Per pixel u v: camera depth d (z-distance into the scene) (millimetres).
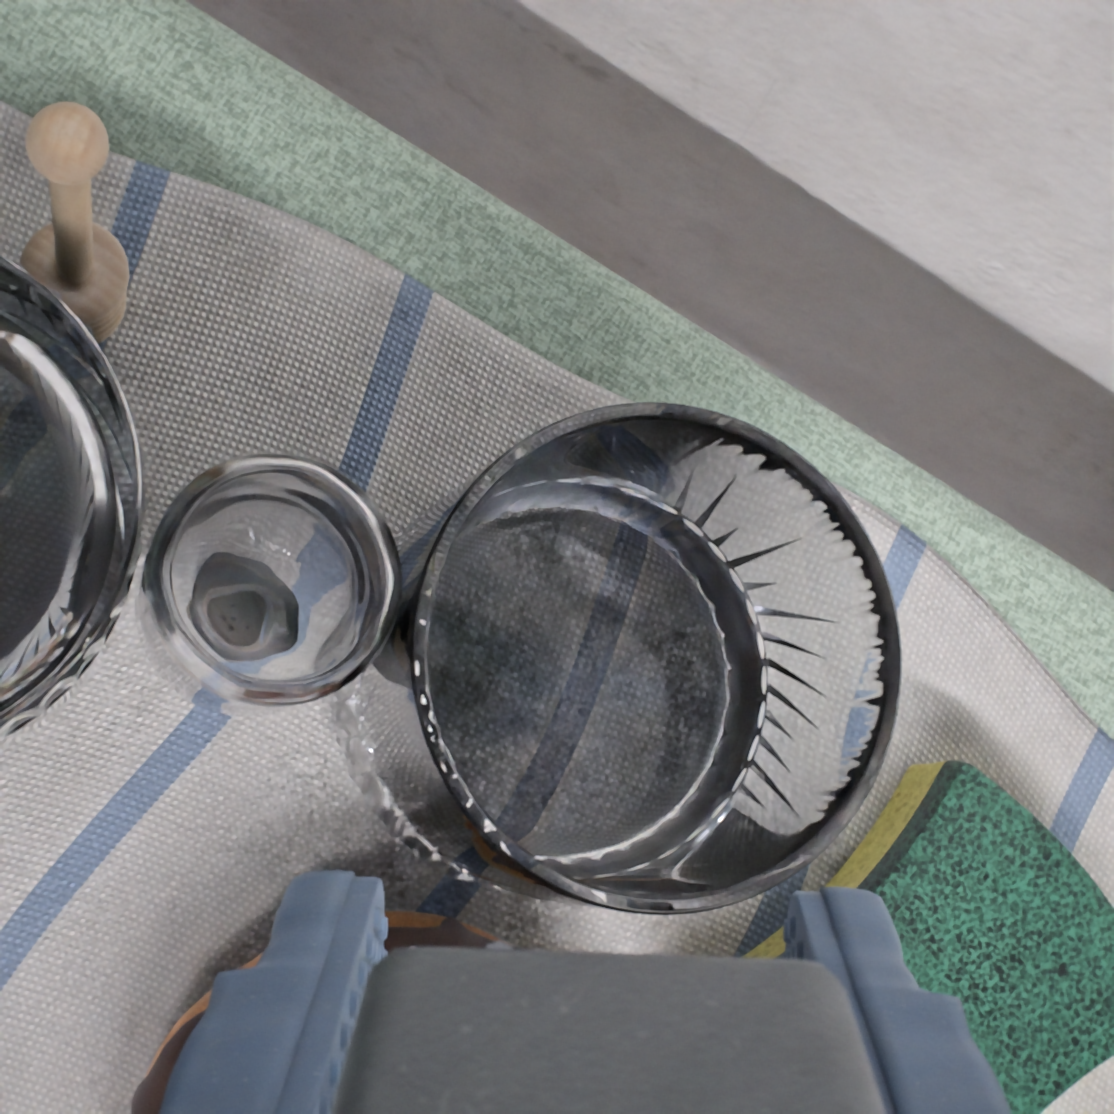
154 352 415
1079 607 457
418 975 131
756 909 432
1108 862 451
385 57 725
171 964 403
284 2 726
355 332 425
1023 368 686
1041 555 458
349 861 413
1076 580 459
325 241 426
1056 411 704
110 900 402
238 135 425
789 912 250
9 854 399
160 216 418
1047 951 416
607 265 796
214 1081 188
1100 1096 445
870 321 716
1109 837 451
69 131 305
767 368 807
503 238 435
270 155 426
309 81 432
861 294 699
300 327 422
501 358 431
